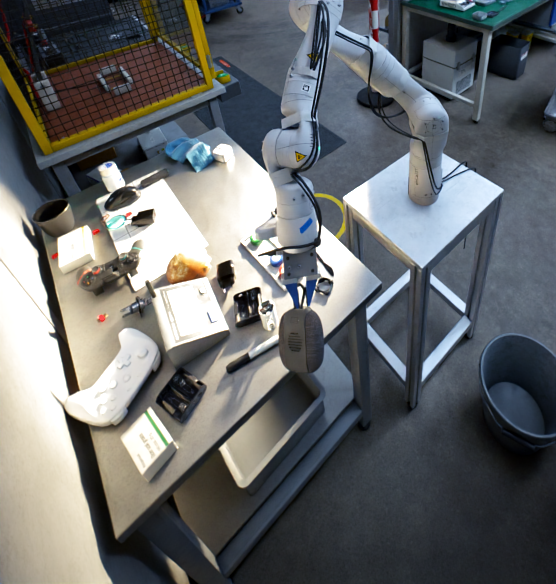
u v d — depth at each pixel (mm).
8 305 698
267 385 766
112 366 764
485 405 1266
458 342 1549
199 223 1119
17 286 789
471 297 1436
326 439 1180
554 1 3046
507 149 2526
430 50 2975
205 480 1105
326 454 1153
